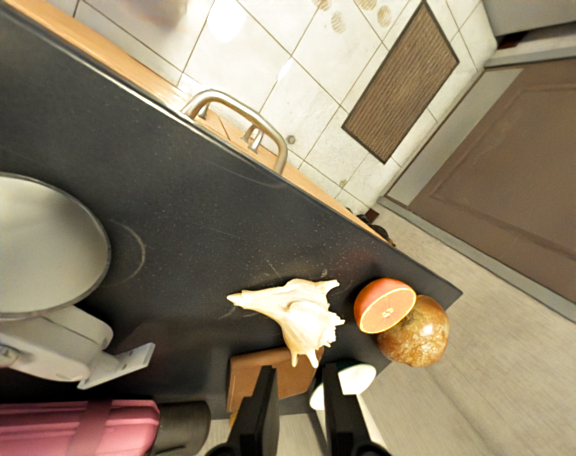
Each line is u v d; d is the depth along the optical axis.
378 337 0.286
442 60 1.073
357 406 0.088
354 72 0.979
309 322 0.186
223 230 0.166
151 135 0.124
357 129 1.106
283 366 0.251
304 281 0.214
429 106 1.177
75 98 0.107
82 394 0.200
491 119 1.033
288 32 0.838
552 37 0.964
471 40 1.076
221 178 0.147
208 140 0.134
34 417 0.169
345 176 1.222
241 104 0.216
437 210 1.065
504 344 0.721
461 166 1.057
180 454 0.212
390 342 0.272
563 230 0.718
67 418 0.177
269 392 0.089
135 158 0.127
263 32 0.815
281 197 0.168
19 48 0.095
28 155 0.112
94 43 0.312
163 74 0.784
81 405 0.191
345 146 1.136
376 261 0.241
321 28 0.864
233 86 0.865
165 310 0.184
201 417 0.228
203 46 0.781
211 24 0.761
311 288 0.208
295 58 0.885
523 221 0.804
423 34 0.988
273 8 0.791
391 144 1.210
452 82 1.152
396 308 0.240
